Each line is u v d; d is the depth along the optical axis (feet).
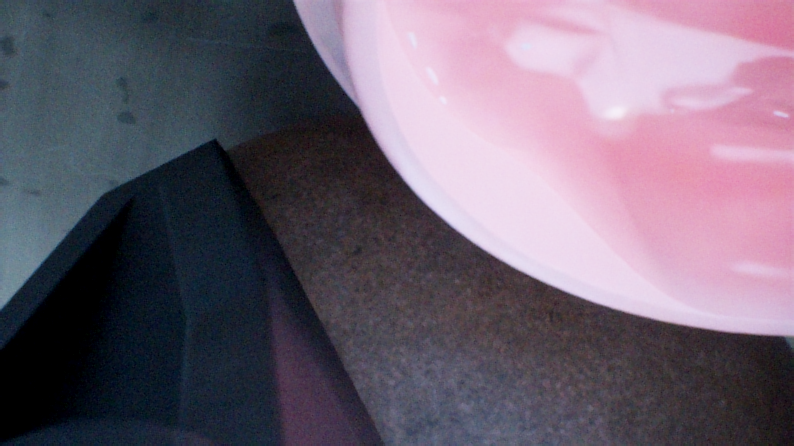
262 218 0.480
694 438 0.503
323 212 0.491
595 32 0.386
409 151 0.389
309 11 0.397
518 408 0.482
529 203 0.419
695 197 0.412
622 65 0.393
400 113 0.384
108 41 0.581
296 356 0.353
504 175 0.417
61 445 0.243
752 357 0.532
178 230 0.455
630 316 0.504
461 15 0.382
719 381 0.515
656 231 0.418
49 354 0.458
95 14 0.573
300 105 0.599
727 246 0.416
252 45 0.580
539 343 0.488
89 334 0.468
